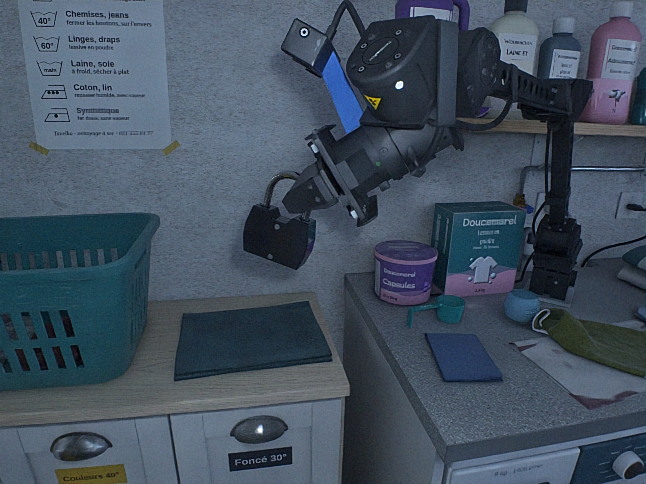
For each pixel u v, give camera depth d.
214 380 0.752
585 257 1.282
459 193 1.130
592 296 1.023
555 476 0.654
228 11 0.889
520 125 0.838
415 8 0.792
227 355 0.813
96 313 0.665
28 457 0.685
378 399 0.875
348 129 0.376
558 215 0.906
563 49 0.897
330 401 0.752
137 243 0.735
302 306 1.011
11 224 0.881
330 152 0.357
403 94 0.315
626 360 0.743
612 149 1.176
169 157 0.964
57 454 0.663
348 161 0.342
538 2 1.002
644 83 0.958
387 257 0.936
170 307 1.018
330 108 0.996
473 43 0.358
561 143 0.794
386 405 0.822
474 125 0.372
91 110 0.900
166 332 0.906
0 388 0.692
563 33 0.896
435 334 0.825
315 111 0.992
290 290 1.130
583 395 0.656
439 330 0.858
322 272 1.131
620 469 0.659
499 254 0.997
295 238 0.409
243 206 1.034
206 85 0.930
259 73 0.942
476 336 0.820
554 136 0.794
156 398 0.699
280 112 0.978
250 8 0.895
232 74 0.932
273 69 0.945
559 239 0.930
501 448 0.583
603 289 1.064
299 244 0.409
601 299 1.006
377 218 1.109
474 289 1.014
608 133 0.881
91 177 0.946
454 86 0.330
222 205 1.023
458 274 0.989
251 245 0.425
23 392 0.698
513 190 1.158
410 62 0.297
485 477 0.620
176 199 0.998
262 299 1.072
